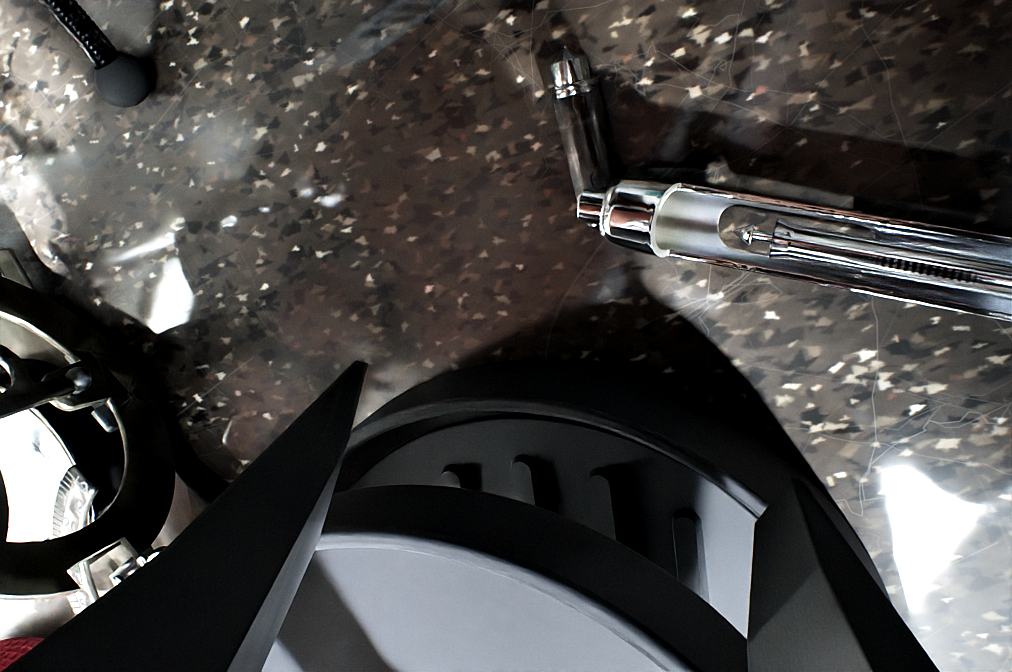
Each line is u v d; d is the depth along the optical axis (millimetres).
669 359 190
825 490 185
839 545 118
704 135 176
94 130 226
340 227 209
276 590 94
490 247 197
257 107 209
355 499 156
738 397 187
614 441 187
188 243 225
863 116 166
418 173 199
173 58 213
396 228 204
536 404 179
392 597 161
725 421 185
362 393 218
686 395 189
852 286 164
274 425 230
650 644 131
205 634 83
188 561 89
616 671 149
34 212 239
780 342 181
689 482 184
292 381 224
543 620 151
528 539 141
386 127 199
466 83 190
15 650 268
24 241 243
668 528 188
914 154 165
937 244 162
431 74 192
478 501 150
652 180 170
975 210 164
